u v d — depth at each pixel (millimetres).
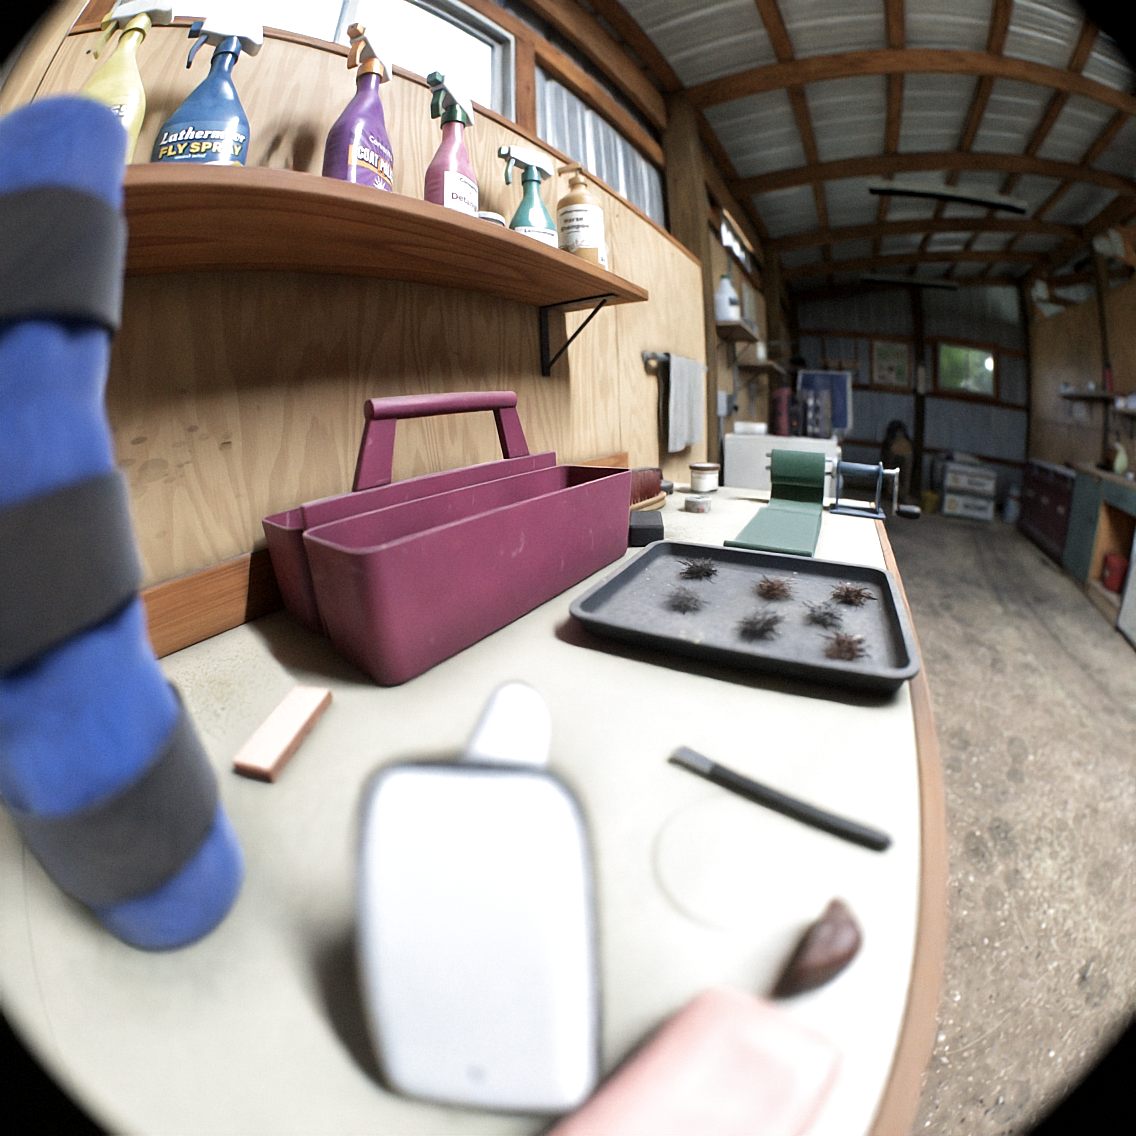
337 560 293
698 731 257
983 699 1271
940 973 78
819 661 271
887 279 3572
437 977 76
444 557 329
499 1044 69
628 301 772
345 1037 84
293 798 200
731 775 210
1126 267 1680
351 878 158
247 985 90
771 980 106
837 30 866
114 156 62
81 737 76
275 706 280
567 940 82
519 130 656
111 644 97
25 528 59
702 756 226
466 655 360
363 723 272
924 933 99
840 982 95
